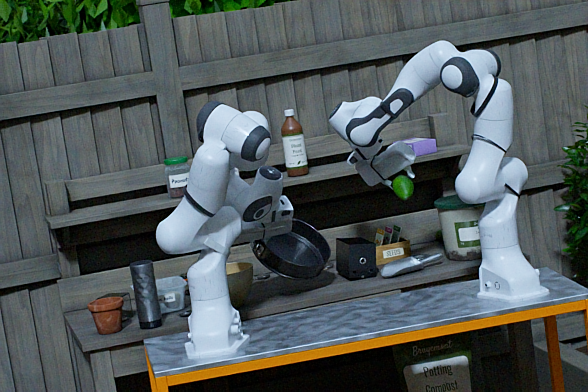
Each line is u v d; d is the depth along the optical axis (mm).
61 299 4992
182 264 5081
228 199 4484
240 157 4280
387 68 5316
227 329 4252
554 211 5535
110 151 5103
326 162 5296
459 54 4401
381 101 4511
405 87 4462
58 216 4950
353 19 5264
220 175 4128
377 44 5267
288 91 5231
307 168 5081
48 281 5100
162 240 4240
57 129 5045
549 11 5415
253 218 4480
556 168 5494
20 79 4994
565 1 5457
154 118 5133
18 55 4985
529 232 5522
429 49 4420
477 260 4886
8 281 5040
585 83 5510
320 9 5231
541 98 5469
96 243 5128
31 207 5057
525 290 4364
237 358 4173
